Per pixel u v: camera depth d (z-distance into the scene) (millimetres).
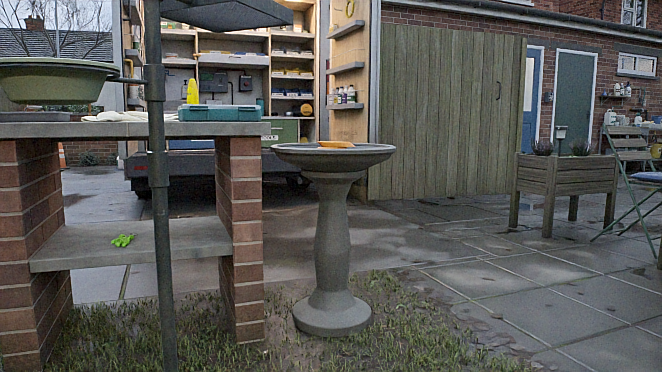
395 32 3929
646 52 7683
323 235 1639
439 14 6014
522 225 3387
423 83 4079
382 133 4041
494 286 2093
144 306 1810
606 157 3092
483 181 4423
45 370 1330
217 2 715
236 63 3916
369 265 2410
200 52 3852
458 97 4201
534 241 2908
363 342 1540
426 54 4044
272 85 4392
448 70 4130
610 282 2133
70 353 1409
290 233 3101
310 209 3972
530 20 6428
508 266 2393
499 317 1745
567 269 2336
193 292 2003
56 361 1385
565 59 6977
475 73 4213
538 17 6476
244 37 4041
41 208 1423
